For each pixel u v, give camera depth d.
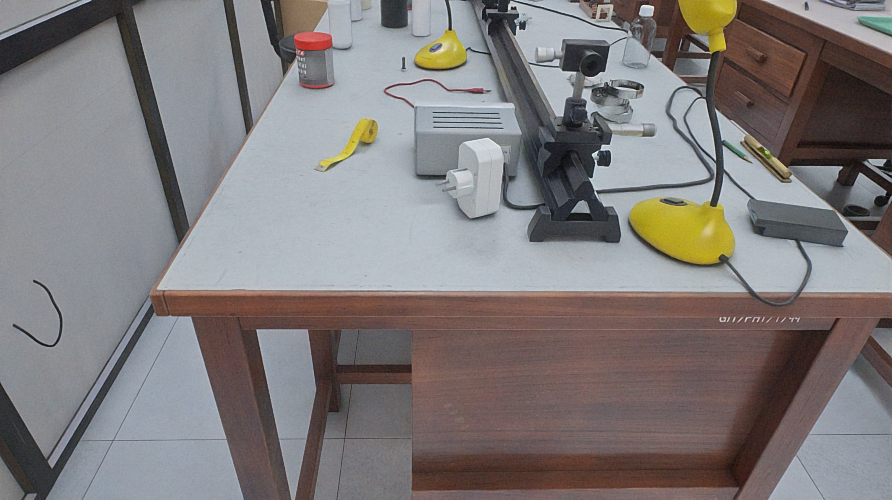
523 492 0.907
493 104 0.903
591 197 0.689
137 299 1.826
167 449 1.461
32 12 1.320
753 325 0.712
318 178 0.848
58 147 1.419
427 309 0.643
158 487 1.373
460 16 1.748
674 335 0.769
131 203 1.783
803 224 0.733
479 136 0.816
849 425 1.592
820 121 2.033
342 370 1.510
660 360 0.795
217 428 1.518
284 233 0.722
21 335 1.291
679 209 0.713
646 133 0.742
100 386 1.576
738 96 2.278
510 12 1.355
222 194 0.799
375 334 1.835
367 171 0.871
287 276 0.649
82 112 1.519
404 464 1.446
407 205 0.790
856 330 0.719
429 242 0.716
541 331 0.757
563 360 0.789
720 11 0.608
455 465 0.917
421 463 0.911
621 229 0.755
